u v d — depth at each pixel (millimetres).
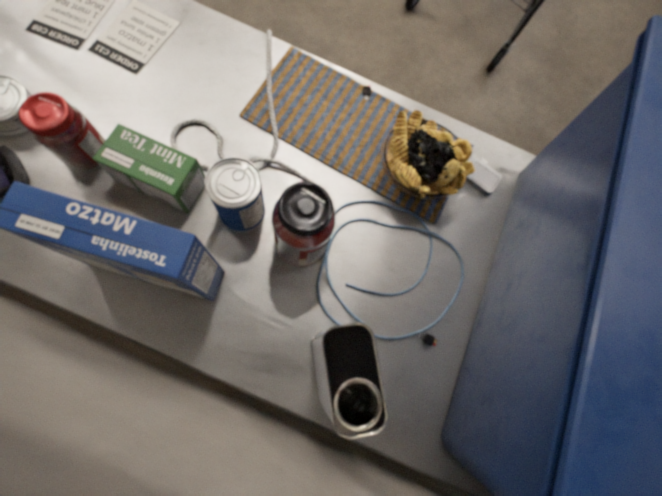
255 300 559
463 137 687
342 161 638
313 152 636
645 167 350
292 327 555
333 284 581
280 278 573
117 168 512
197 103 639
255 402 608
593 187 411
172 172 519
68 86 618
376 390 378
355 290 582
